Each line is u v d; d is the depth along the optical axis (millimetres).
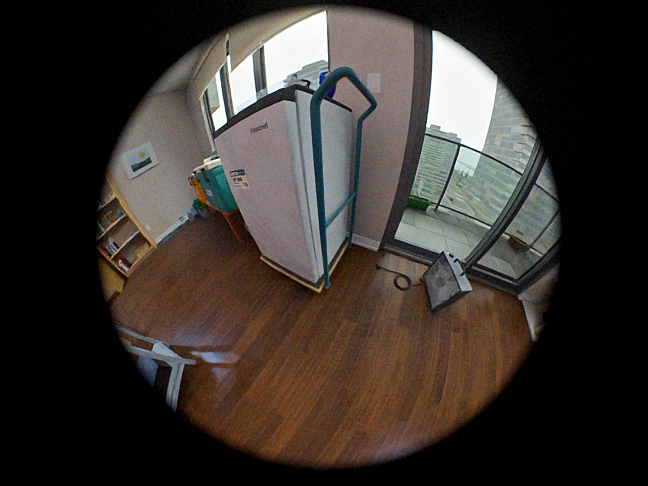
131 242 755
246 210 565
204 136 1229
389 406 288
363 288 832
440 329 540
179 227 1571
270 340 578
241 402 278
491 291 605
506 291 537
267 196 409
